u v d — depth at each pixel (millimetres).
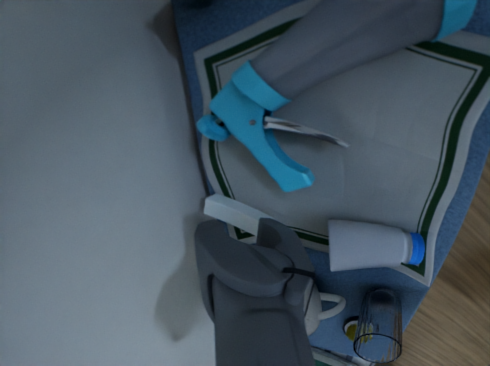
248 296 116
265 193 194
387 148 112
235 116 81
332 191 176
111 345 173
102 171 65
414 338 489
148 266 195
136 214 141
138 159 93
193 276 286
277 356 100
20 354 53
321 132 99
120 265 153
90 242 101
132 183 110
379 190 158
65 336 107
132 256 165
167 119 79
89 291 124
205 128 85
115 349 181
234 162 157
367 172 144
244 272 108
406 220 177
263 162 133
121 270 157
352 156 132
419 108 57
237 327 106
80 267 102
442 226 164
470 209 184
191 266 273
